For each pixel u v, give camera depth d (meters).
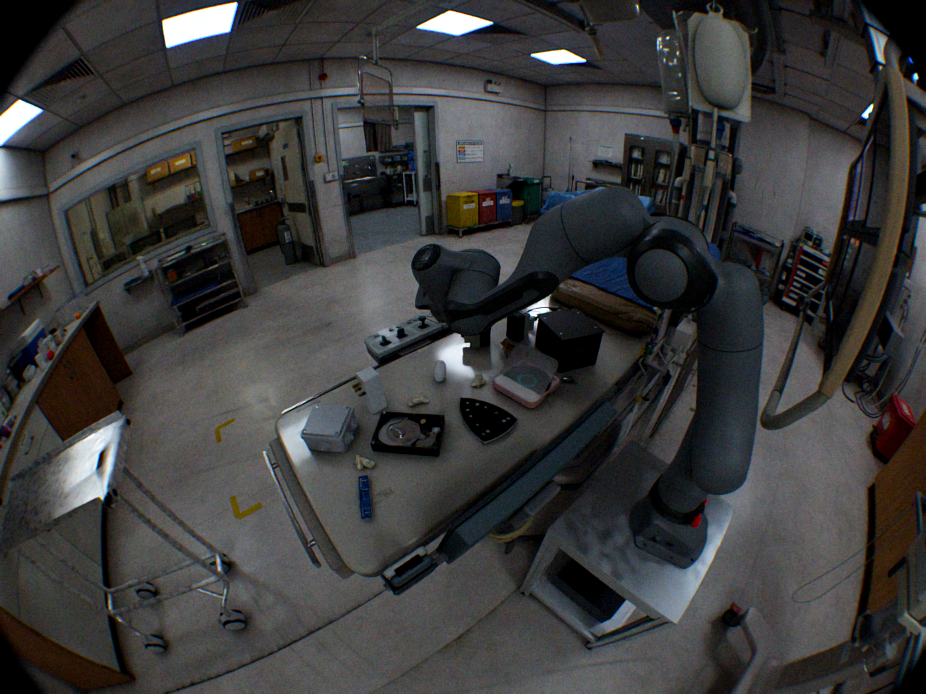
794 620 0.636
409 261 4.064
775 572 0.877
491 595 1.067
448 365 0.930
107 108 1.061
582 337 0.838
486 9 1.715
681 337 0.930
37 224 0.921
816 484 1.174
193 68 1.453
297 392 2.050
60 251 1.445
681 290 0.330
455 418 0.764
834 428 1.475
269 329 2.781
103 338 1.893
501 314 0.588
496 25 2.081
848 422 1.482
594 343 0.864
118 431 0.543
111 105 1.070
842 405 1.645
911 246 0.234
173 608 0.800
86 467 0.427
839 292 0.607
